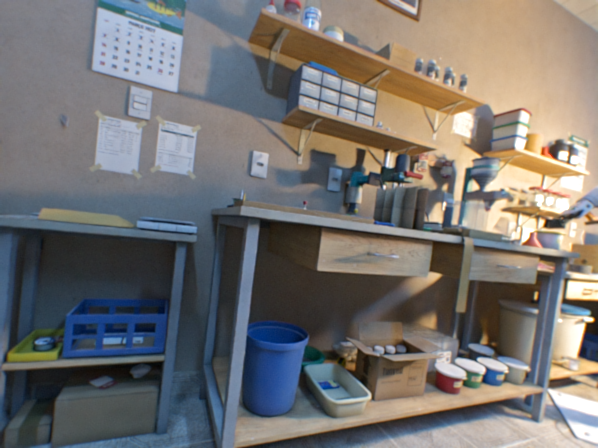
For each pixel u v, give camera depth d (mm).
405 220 1101
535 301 2146
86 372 1160
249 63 1375
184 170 1304
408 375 1217
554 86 2263
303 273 1570
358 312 1728
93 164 1174
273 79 1424
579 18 2313
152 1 1202
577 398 1762
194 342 1381
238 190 1403
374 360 1187
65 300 1175
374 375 1178
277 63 1425
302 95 1313
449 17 1811
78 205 1166
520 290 2305
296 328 1157
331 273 1636
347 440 1189
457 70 1871
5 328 905
